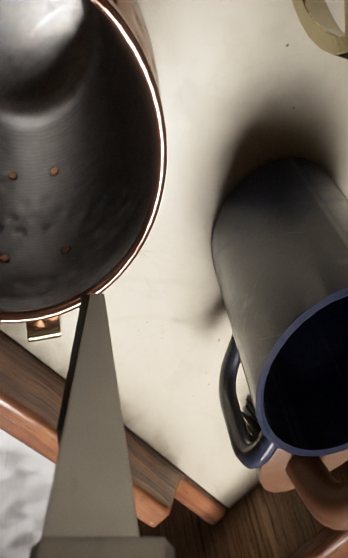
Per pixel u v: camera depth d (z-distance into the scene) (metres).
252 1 0.239
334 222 0.238
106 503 0.085
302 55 0.256
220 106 0.260
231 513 0.421
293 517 0.386
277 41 0.250
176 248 0.294
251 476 0.408
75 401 0.100
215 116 0.261
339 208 0.249
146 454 0.359
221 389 0.303
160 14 0.234
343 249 0.225
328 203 0.249
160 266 0.297
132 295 0.303
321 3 0.209
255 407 0.232
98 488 0.087
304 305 0.213
